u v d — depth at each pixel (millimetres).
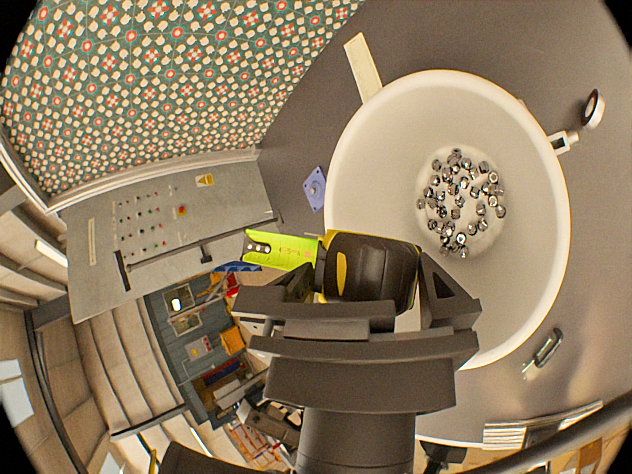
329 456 54
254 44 402
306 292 134
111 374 4036
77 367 2748
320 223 704
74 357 2686
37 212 653
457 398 433
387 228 366
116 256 418
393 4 317
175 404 5323
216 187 1411
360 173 282
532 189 136
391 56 380
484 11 183
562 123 153
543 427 176
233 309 103
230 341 5168
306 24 401
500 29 179
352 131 220
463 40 250
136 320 5530
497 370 337
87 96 190
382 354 70
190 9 222
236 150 830
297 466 60
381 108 194
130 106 327
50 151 166
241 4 275
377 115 204
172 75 347
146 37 208
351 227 305
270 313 96
